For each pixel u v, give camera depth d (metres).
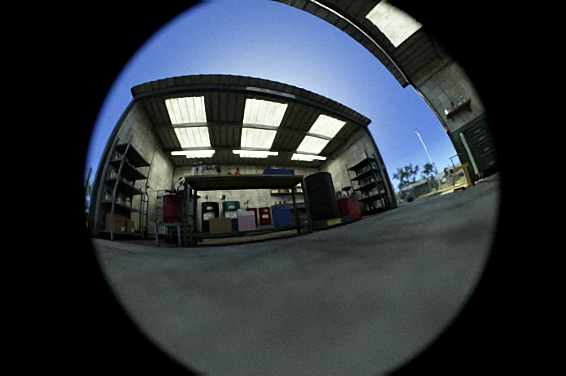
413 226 0.510
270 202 4.740
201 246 1.240
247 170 4.759
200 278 0.313
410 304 0.091
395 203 2.860
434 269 0.128
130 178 1.328
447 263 0.113
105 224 0.545
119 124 0.747
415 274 0.153
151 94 1.122
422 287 0.108
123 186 1.007
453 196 0.773
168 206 1.156
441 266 0.120
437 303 0.057
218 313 0.149
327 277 0.296
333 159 5.229
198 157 3.700
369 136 3.510
